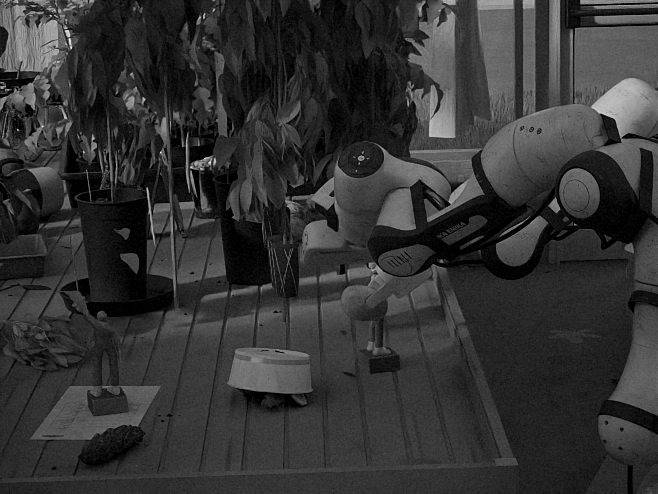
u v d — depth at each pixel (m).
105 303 3.476
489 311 6.326
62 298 3.561
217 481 2.444
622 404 2.246
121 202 3.479
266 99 3.158
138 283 3.556
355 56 3.274
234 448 2.688
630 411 2.235
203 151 4.658
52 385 3.043
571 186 2.250
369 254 2.757
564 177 2.264
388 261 2.535
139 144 3.467
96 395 2.870
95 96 3.445
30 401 2.967
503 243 2.788
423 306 3.506
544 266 6.991
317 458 2.632
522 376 5.526
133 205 3.499
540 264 7.027
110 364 2.875
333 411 2.855
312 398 2.927
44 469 2.618
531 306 6.379
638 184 2.251
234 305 3.558
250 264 3.708
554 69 6.854
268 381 2.853
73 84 3.459
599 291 6.567
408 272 2.549
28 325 3.189
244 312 3.500
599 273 6.848
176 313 3.508
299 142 3.070
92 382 2.875
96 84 3.436
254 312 3.498
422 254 2.515
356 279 3.747
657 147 2.327
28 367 3.157
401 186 2.566
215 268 3.888
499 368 5.620
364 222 2.633
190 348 3.251
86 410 2.895
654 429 2.227
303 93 3.075
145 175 4.603
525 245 2.789
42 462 2.659
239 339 3.303
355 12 3.199
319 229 2.731
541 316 6.236
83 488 2.443
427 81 4.734
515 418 5.116
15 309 3.591
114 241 3.506
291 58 3.138
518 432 4.991
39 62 6.645
